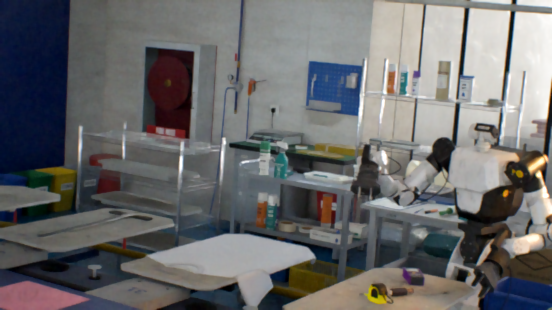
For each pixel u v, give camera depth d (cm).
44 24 868.1
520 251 374.3
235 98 862.3
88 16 923.6
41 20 864.4
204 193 897.9
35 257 404.5
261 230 612.0
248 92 853.6
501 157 397.1
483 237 411.5
